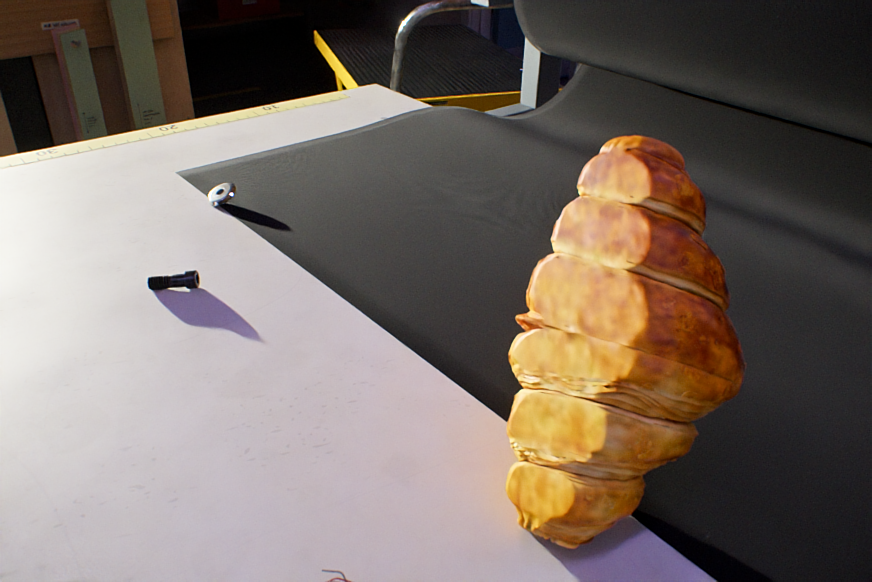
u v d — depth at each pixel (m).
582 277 0.275
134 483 0.289
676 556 0.264
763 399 0.340
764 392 0.344
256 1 4.365
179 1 4.521
